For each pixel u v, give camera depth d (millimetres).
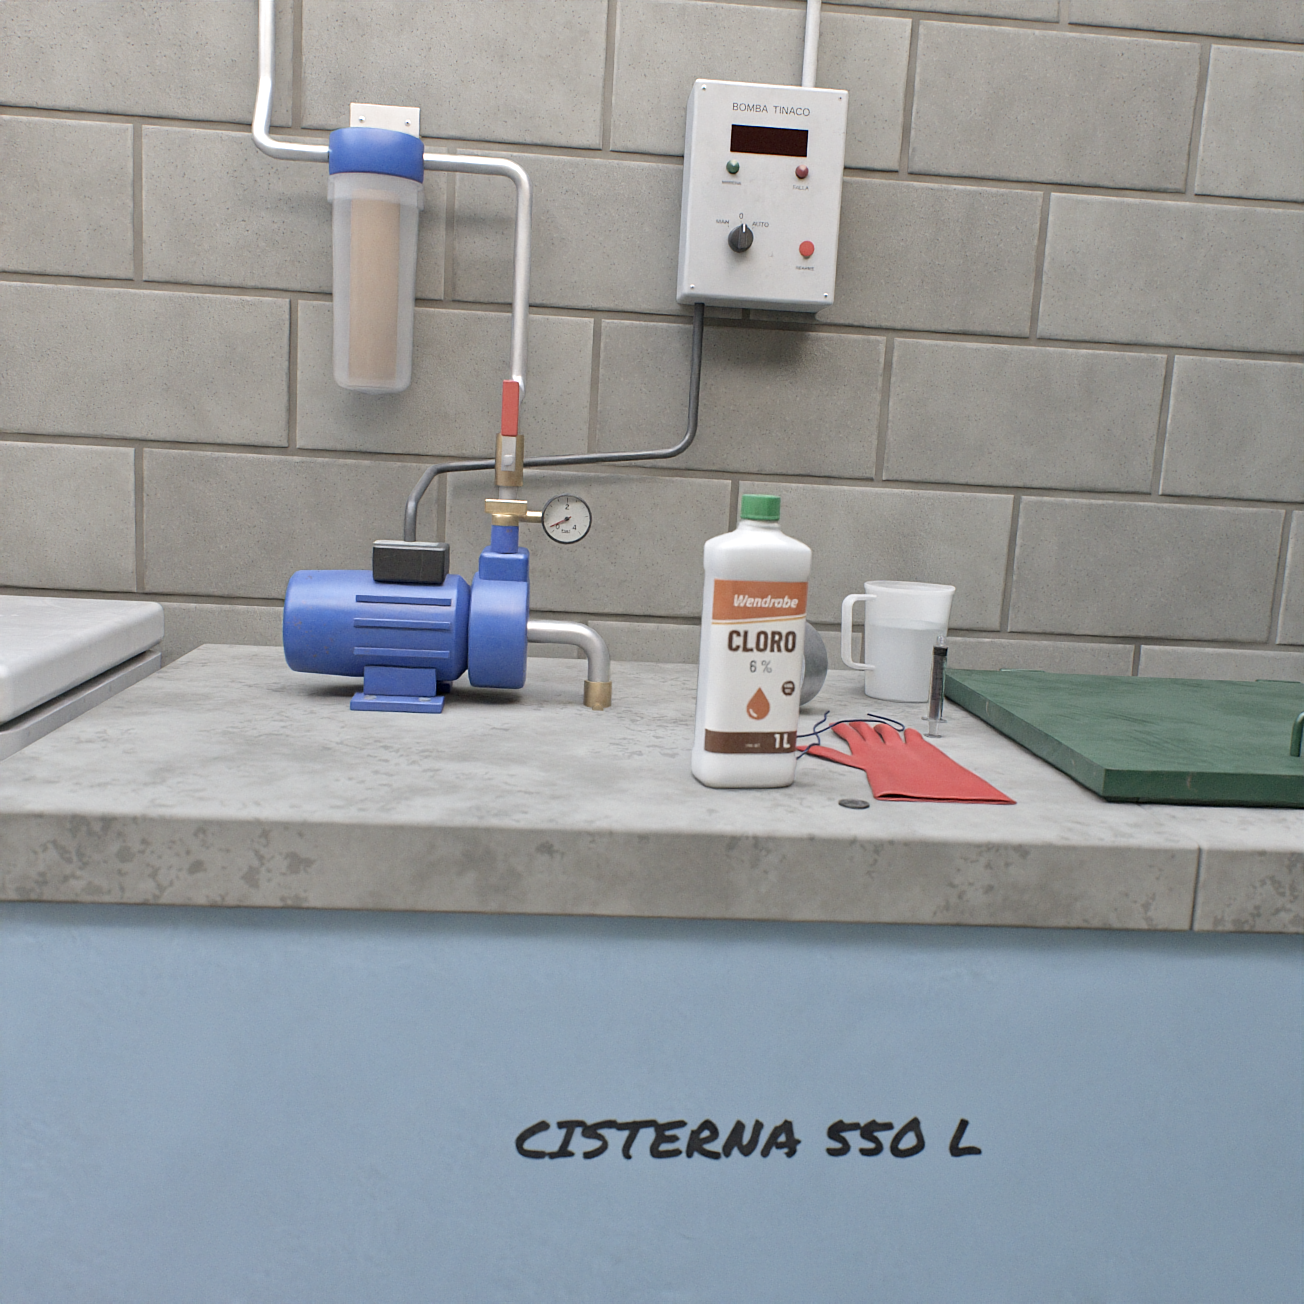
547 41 1717
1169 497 1883
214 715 1363
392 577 1445
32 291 1718
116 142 1696
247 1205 1092
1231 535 1894
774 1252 1136
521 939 1073
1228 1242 1168
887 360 1821
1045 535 1873
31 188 1698
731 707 1164
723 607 1151
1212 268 1831
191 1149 1081
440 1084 1088
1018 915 1087
